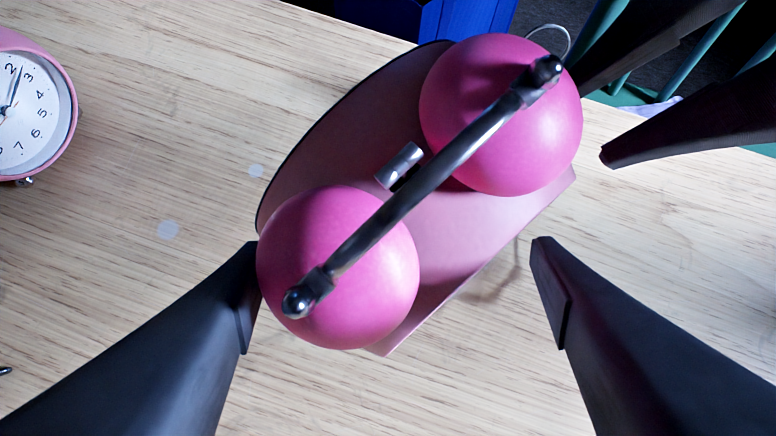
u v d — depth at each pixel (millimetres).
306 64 364
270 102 354
